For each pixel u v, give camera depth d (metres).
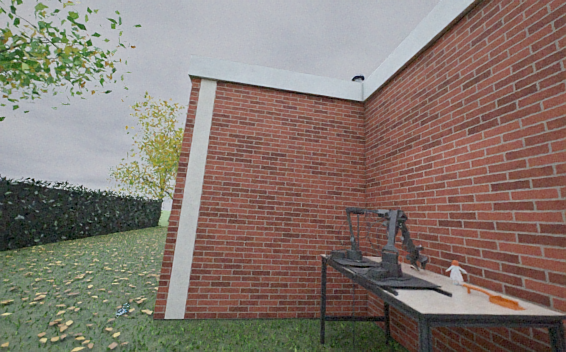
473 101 1.686
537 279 1.232
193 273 2.475
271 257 2.649
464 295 1.218
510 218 1.383
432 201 1.958
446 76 1.944
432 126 2.038
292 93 3.128
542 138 1.271
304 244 2.745
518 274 1.316
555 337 1.016
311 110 3.126
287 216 2.777
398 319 2.213
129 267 4.214
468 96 1.729
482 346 1.464
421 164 2.121
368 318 2.185
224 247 2.582
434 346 1.801
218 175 2.732
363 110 3.273
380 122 2.850
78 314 2.326
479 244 1.544
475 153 1.633
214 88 2.945
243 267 2.575
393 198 2.463
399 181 2.396
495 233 1.455
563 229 1.153
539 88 1.306
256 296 2.538
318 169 2.970
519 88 1.404
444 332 1.730
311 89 3.135
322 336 2.107
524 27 1.410
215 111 2.885
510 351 1.317
